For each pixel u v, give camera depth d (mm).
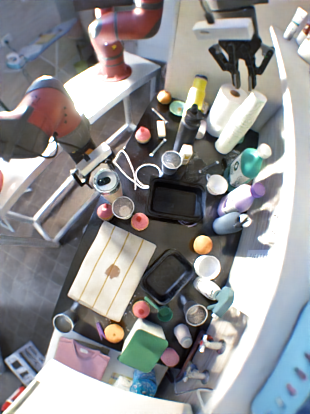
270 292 141
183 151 638
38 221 1493
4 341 1257
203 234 669
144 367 440
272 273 151
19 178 683
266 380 115
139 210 686
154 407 333
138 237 654
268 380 110
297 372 92
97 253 639
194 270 595
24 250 1497
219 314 392
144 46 1929
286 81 212
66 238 1536
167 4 1232
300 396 63
